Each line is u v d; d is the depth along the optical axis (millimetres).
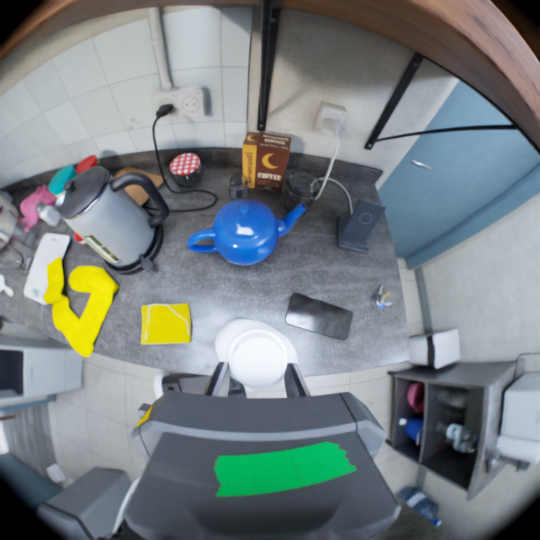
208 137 460
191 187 504
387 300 453
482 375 569
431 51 88
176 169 440
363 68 274
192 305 390
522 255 581
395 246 1368
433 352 919
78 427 686
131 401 902
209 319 385
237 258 361
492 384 419
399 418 952
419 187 751
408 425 909
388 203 894
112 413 827
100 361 955
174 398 68
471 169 569
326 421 62
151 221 380
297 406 72
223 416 63
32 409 567
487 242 837
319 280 450
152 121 380
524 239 565
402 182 740
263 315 404
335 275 460
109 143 405
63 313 306
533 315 476
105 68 202
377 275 476
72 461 512
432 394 783
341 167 557
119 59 197
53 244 358
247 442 53
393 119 384
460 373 724
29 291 292
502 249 723
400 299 459
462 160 543
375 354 398
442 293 1226
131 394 922
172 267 414
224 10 162
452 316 1096
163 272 406
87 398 815
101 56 171
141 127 388
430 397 776
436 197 795
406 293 1474
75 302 337
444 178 664
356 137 461
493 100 97
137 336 344
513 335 581
